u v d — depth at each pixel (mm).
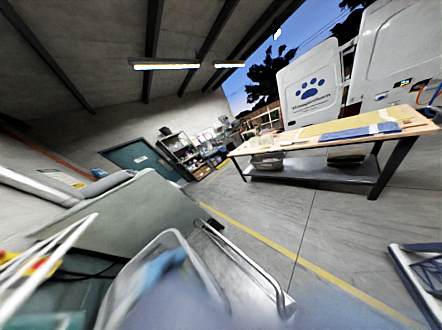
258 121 10635
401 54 1241
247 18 1518
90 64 1156
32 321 249
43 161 1140
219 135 3787
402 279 514
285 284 686
